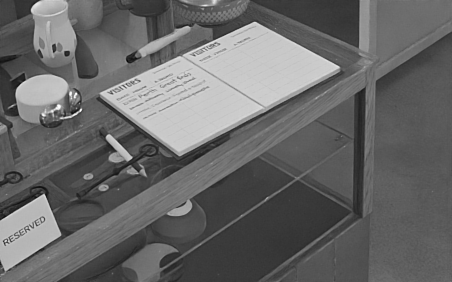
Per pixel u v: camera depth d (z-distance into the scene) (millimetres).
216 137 1408
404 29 3129
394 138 2910
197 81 1530
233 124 1422
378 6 2986
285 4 3715
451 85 3139
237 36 1646
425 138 2897
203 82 1526
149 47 1628
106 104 1506
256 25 1675
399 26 3103
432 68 3238
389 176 2751
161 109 1467
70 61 1631
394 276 2396
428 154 2826
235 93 1492
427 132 2923
